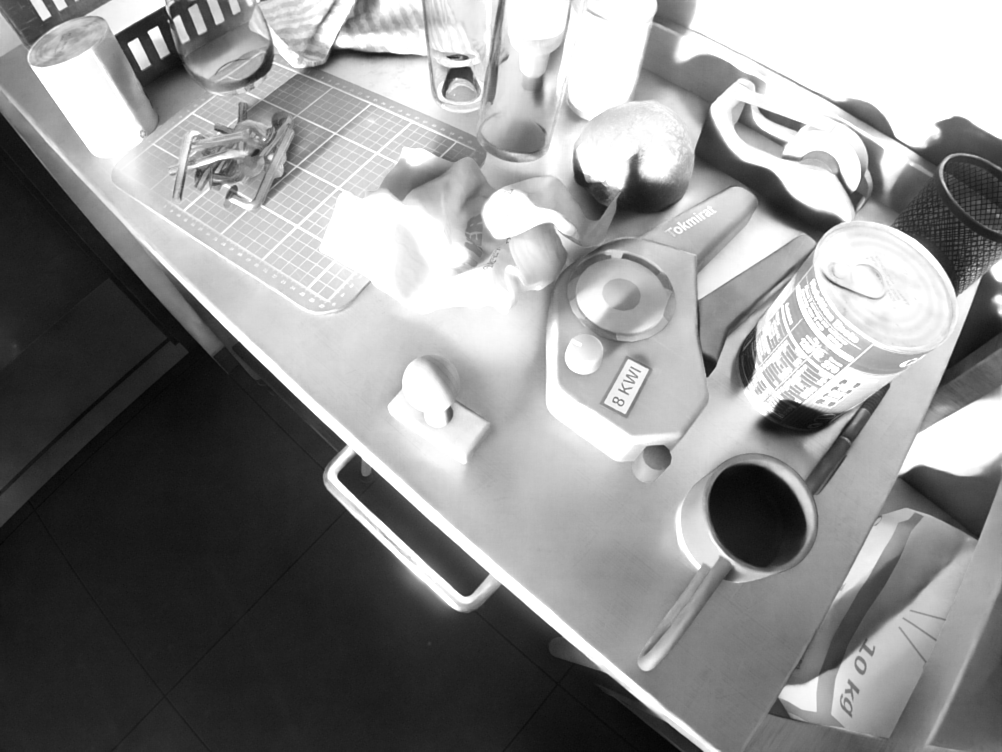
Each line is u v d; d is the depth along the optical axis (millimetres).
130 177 449
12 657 1044
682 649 298
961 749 227
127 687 1038
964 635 262
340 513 1222
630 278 357
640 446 316
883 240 291
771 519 326
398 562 1178
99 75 402
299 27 493
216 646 1088
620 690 838
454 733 1031
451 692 1065
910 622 505
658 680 291
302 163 454
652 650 271
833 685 487
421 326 388
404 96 498
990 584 269
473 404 363
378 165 452
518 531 327
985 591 270
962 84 356
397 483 341
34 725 985
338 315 391
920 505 677
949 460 618
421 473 342
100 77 404
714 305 360
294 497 1235
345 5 517
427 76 512
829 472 336
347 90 497
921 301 273
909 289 277
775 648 298
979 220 376
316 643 1100
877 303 272
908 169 414
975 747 227
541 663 1093
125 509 1209
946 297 274
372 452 347
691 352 334
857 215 445
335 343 381
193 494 1231
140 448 1277
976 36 327
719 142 440
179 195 403
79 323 1136
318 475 1260
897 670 487
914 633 500
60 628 1082
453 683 1073
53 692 1020
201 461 1267
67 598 1112
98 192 450
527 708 1054
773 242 428
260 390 1351
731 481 337
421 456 347
